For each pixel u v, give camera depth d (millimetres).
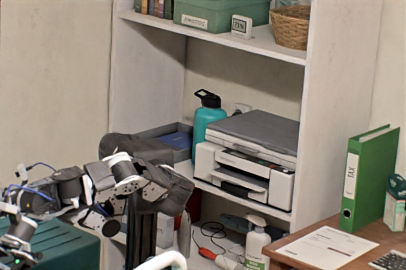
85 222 2901
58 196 2374
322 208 3661
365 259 3359
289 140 3685
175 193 2593
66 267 3383
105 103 4039
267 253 3388
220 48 4166
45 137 3844
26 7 3624
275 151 3628
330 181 3657
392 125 3717
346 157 3508
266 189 3616
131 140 2767
